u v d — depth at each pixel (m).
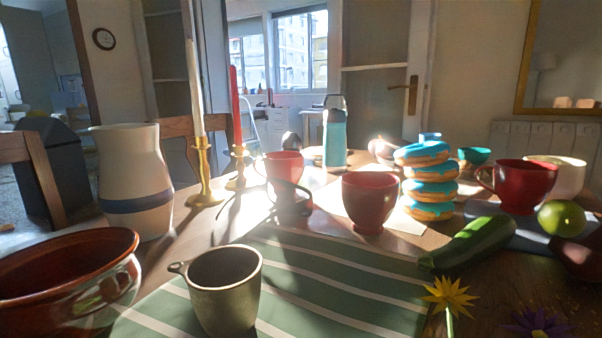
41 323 0.243
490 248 0.393
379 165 0.950
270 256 0.427
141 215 0.462
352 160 1.031
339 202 0.636
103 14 2.317
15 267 0.302
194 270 0.298
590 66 1.244
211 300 0.255
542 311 0.257
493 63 1.434
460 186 0.715
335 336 0.285
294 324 0.300
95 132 0.428
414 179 0.535
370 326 0.295
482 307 0.321
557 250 0.365
